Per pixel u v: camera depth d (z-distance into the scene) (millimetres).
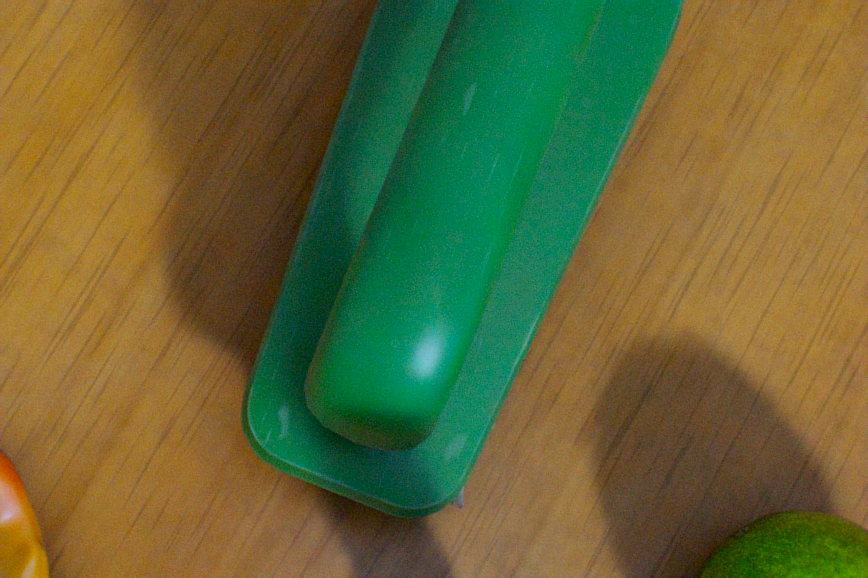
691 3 468
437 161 366
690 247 455
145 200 444
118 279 440
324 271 408
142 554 428
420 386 363
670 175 458
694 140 461
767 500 444
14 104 446
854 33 470
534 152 371
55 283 438
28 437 430
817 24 470
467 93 369
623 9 427
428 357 361
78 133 446
